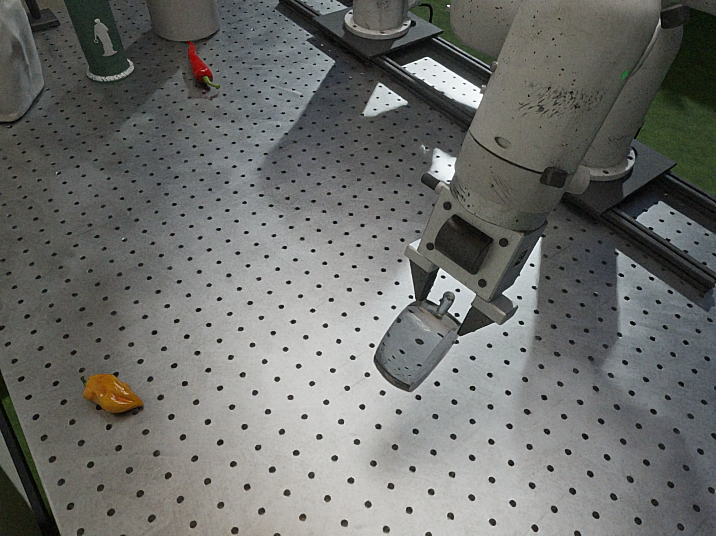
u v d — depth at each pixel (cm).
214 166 75.1
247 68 93.1
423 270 42.7
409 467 48.0
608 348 57.1
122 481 46.4
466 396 52.8
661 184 74.5
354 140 80.4
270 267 63.1
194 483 46.5
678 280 63.8
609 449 49.7
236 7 108.9
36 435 48.9
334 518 45.0
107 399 49.4
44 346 55.1
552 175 31.1
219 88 88.5
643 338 58.1
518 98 30.3
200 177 73.5
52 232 65.7
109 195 70.5
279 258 64.1
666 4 57.6
